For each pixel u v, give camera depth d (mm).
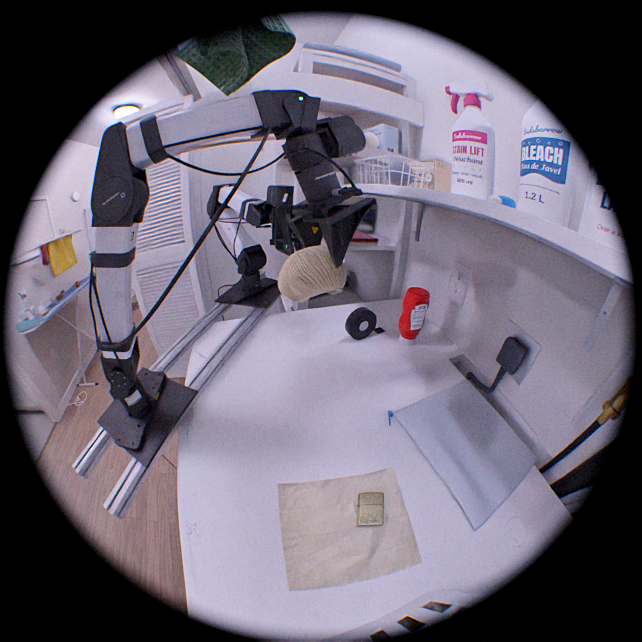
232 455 326
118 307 222
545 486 194
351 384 479
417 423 372
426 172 437
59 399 967
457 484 252
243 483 285
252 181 1217
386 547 195
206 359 482
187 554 156
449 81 271
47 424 803
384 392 459
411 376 497
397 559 175
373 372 510
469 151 226
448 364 528
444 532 197
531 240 296
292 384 476
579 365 213
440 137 424
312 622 99
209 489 264
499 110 211
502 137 248
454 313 593
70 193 1002
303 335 624
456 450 320
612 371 134
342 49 295
